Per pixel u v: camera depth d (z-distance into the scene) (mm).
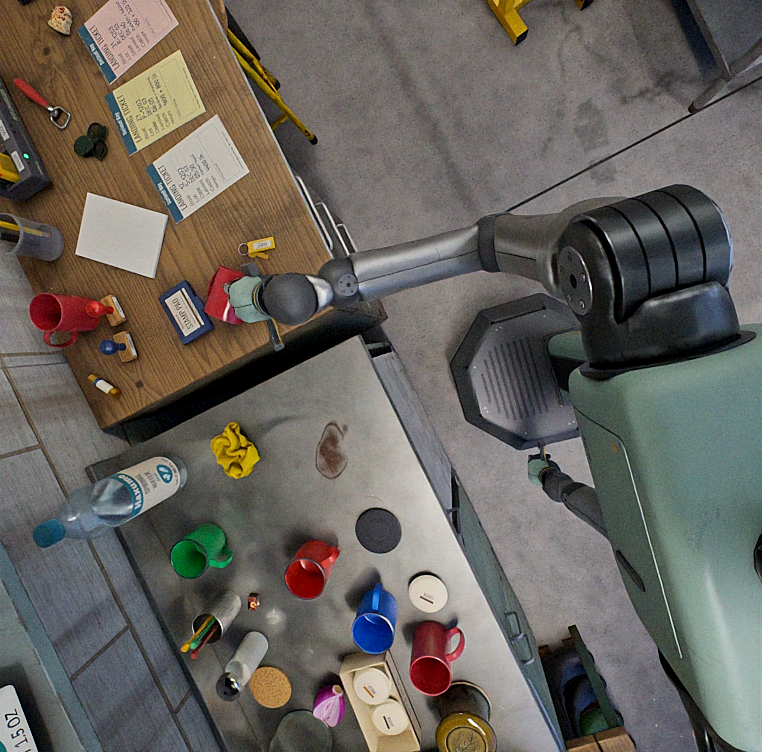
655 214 322
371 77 1657
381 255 611
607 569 1663
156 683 828
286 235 858
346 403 866
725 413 287
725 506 292
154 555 929
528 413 1412
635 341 330
